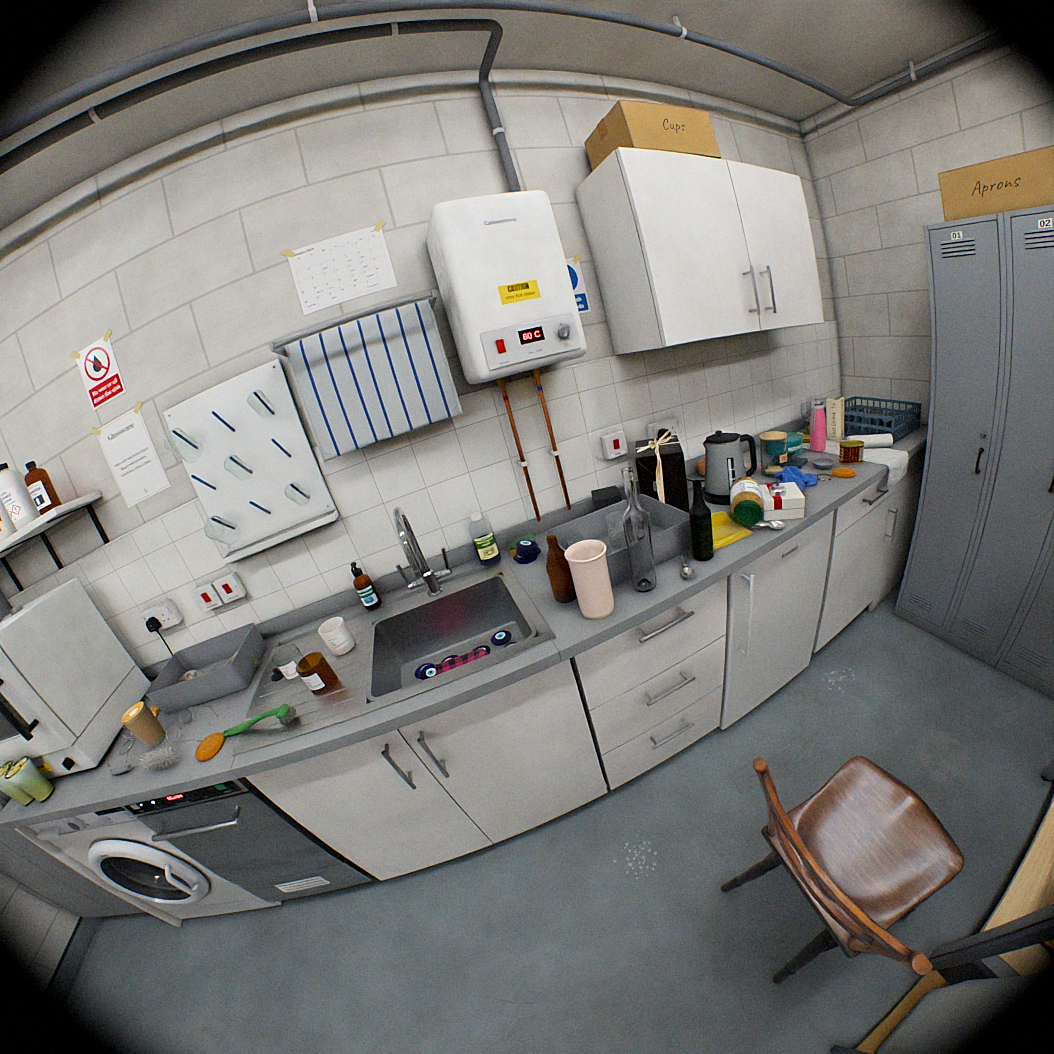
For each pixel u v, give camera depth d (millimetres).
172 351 804
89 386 716
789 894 714
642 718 1062
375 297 978
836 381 1742
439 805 909
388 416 1007
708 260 969
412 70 722
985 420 855
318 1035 519
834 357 1685
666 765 1277
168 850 690
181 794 627
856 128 961
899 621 1431
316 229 848
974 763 741
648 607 858
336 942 809
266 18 355
